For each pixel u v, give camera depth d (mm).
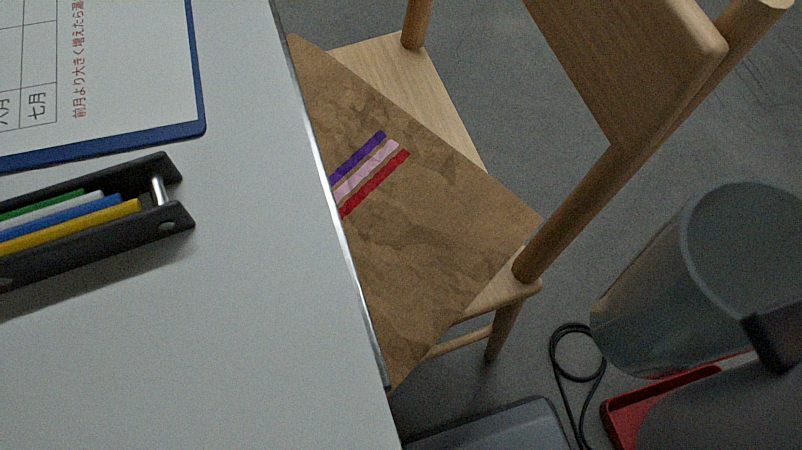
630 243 1091
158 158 292
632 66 348
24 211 279
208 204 312
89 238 275
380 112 669
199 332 283
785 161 1174
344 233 343
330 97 677
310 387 273
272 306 289
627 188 1141
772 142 1193
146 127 328
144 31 358
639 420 953
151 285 292
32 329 282
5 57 347
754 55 1290
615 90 373
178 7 366
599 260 1076
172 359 277
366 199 621
